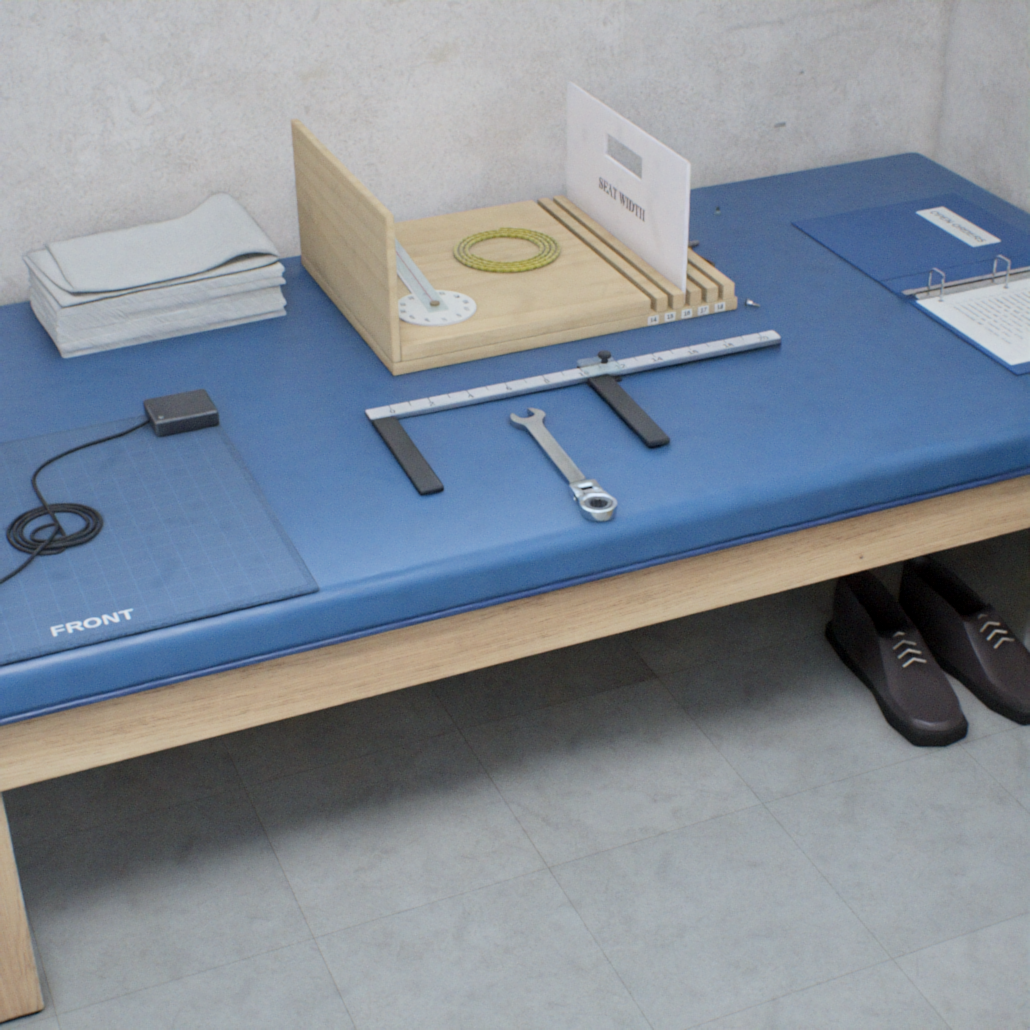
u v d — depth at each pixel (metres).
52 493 2.065
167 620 1.843
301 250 2.620
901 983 2.089
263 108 2.579
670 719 2.519
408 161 2.707
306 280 2.588
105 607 1.863
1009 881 2.233
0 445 2.163
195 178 2.588
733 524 2.067
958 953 2.129
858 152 3.024
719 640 2.682
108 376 2.331
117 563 1.936
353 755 2.457
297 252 2.705
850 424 2.200
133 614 1.852
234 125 2.574
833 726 2.502
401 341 2.319
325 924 2.180
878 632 2.531
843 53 2.920
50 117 2.465
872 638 2.540
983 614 2.570
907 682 2.497
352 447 2.162
